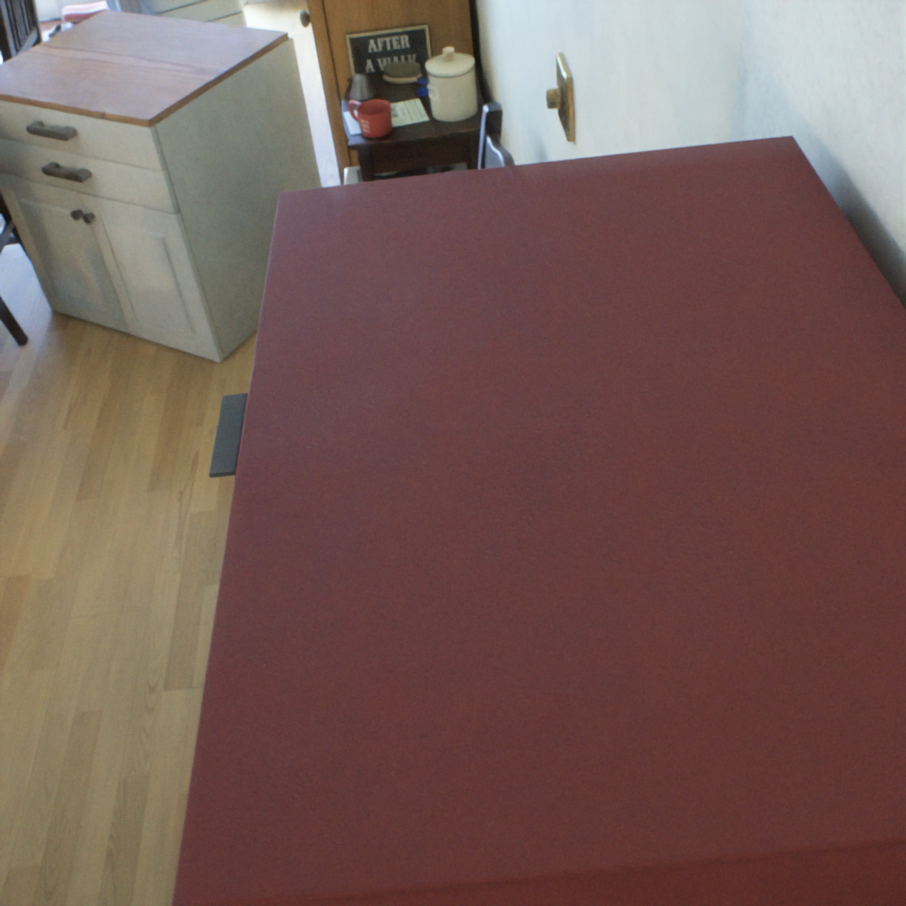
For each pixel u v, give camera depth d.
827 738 0.265
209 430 2.982
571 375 0.382
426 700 0.286
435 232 0.465
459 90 2.678
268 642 0.306
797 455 0.340
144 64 2.978
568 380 0.380
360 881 0.250
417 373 0.392
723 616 0.296
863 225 0.459
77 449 2.979
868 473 0.331
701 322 0.398
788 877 0.257
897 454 0.336
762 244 0.433
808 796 0.254
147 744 2.229
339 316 0.424
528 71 1.787
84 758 2.218
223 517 2.716
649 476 0.340
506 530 0.329
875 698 0.272
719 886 0.258
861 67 0.438
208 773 0.275
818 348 0.380
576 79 1.251
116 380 3.203
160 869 2.016
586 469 0.345
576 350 0.393
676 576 0.309
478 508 0.337
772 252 0.428
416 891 0.251
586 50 1.150
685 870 0.251
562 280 0.428
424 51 3.009
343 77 3.048
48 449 2.992
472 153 2.758
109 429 3.031
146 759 2.202
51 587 2.594
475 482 0.346
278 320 0.427
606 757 0.267
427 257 0.450
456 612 0.307
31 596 2.578
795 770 0.259
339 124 3.141
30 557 2.678
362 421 0.375
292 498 0.349
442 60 2.681
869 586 0.299
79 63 3.040
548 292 0.422
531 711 0.280
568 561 0.317
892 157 0.420
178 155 2.815
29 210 3.224
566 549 0.321
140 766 2.191
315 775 0.272
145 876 2.008
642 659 0.288
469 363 0.393
